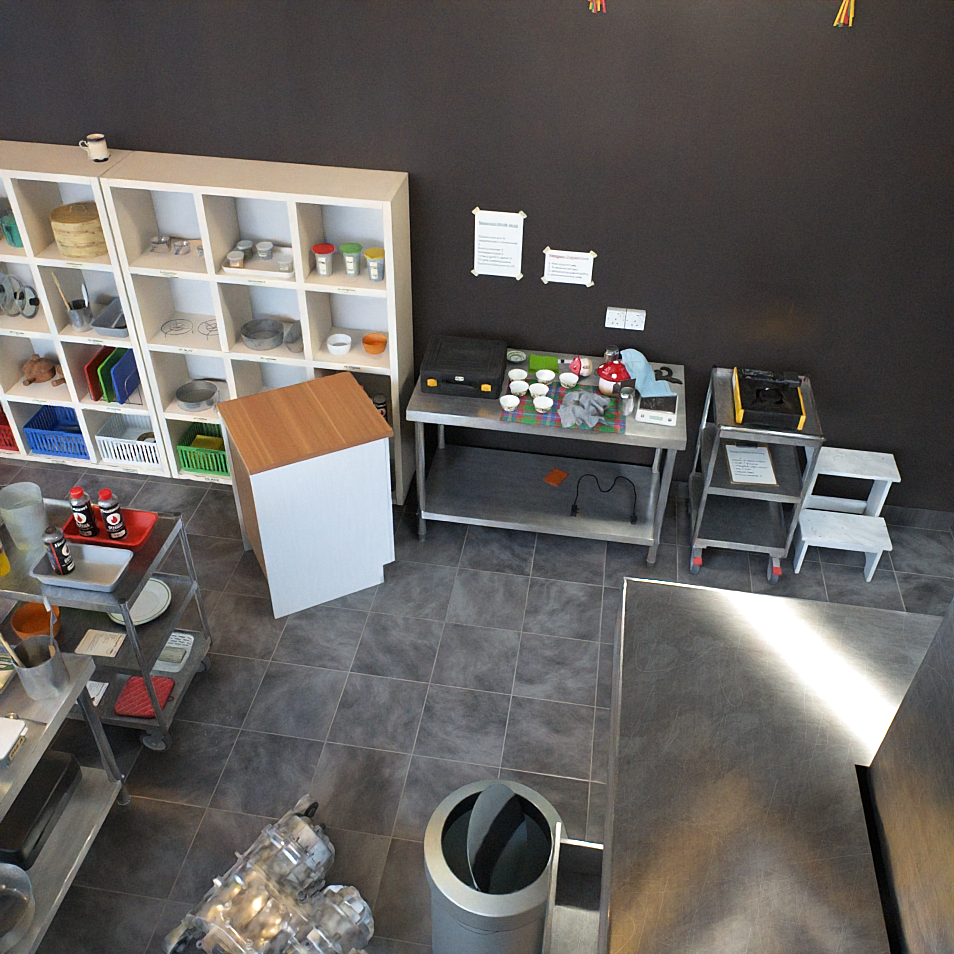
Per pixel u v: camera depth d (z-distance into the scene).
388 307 3.945
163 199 4.150
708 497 4.444
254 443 3.634
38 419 4.920
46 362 4.693
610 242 3.951
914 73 3.360
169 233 4.253
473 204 3.943
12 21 3.769
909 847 0.916
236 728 3.582
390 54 3.613
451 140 3.786
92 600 2.978
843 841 1.023
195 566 4.277
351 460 3.713
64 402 4.579
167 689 3.471
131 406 4.552
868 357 4.094
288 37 3.635
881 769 1.017
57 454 4.841
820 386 4.222
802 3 3.278
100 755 3.069
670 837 1.205
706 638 1.423
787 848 1.068
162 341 4.290
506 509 4.337
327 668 3.822
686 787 1.241
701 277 3.984
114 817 3.277
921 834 0.891
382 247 4.125
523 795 2.665
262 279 3.959
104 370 4.468
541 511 4.330
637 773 1.326
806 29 3.327
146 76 3.823
